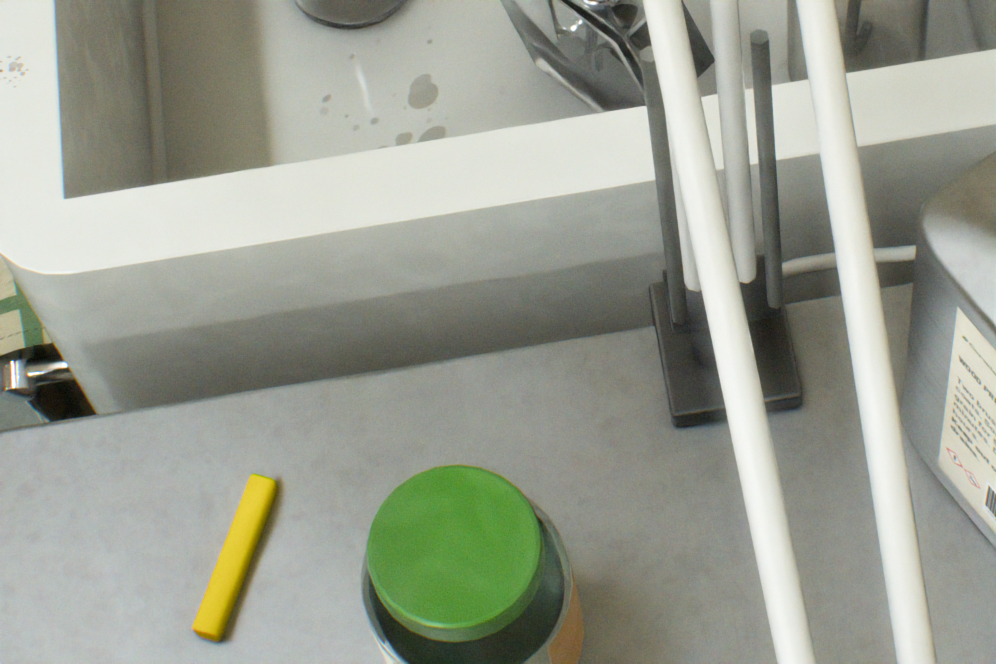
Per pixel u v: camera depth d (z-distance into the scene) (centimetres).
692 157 61.9
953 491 96.3
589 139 105.5
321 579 96.7
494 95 130.9
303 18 133.7
